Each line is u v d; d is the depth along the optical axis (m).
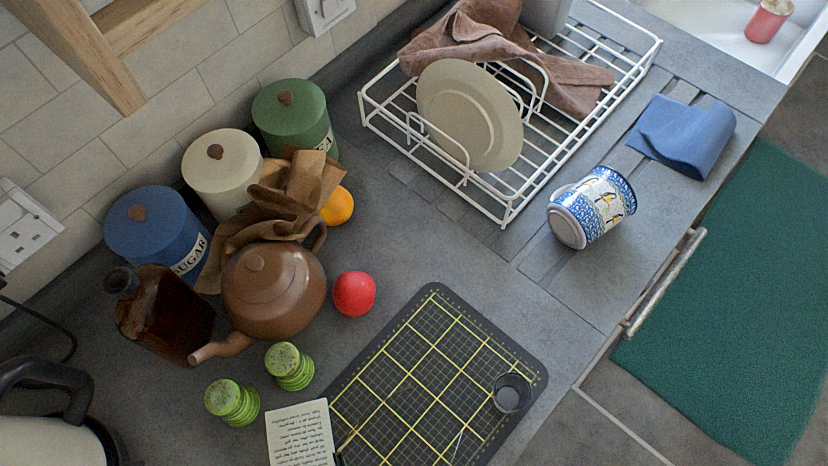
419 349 0.727
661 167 0.861
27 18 0.313
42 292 0.712
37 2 0.246
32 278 0.691
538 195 0.840
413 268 0.786
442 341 0.731
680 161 0.844
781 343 1.636
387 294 0.768
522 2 0.952
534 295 0.764
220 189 0.698
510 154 0.764
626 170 0.859
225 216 0.759
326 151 0.757
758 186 1.896
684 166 0.858
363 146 0.889
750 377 1.590
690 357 1.621
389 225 0.820
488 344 0.728
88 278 0.751
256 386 0.710
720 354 1.624
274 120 0.745
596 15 1.025
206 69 0.708
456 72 0.724
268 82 0.813
